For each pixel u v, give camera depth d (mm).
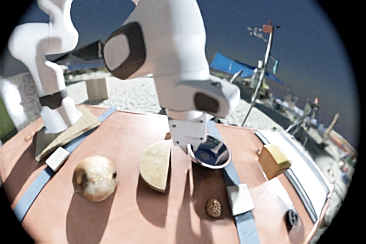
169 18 62
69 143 184
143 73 149
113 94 2191
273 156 154
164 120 391
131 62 98
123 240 61
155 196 146
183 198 149
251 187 163
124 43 82
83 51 4801
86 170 103
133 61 97
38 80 85
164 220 107
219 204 132
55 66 125
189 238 80
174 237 81
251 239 54
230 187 160
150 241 70
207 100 91
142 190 152
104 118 335
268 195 130
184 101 108
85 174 99
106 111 382
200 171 212
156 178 157
